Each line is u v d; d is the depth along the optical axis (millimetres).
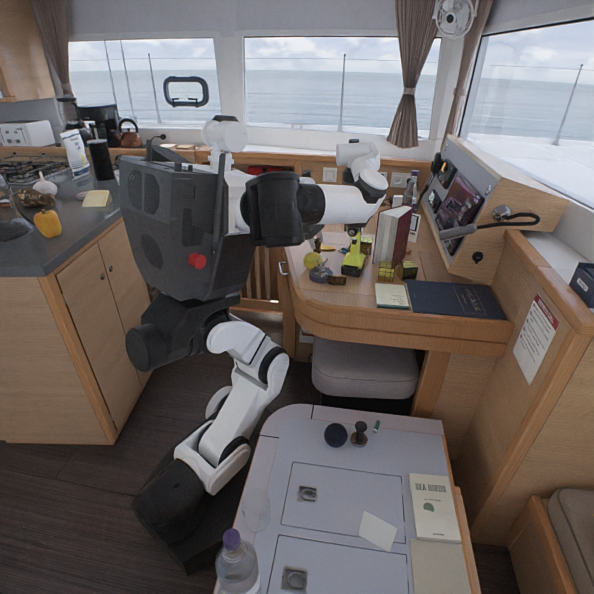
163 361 891
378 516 1021
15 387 1371
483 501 1187
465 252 1273
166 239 758
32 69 2299
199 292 873
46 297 1155
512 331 1120
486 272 1300
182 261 781
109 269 1483
